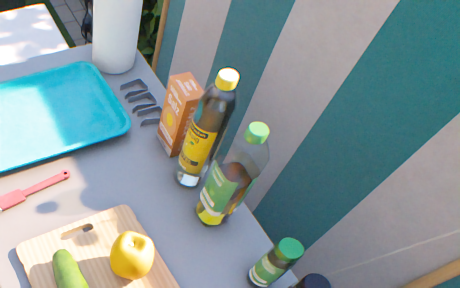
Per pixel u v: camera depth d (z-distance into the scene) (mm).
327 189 822
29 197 731
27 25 1326
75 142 789
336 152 768
